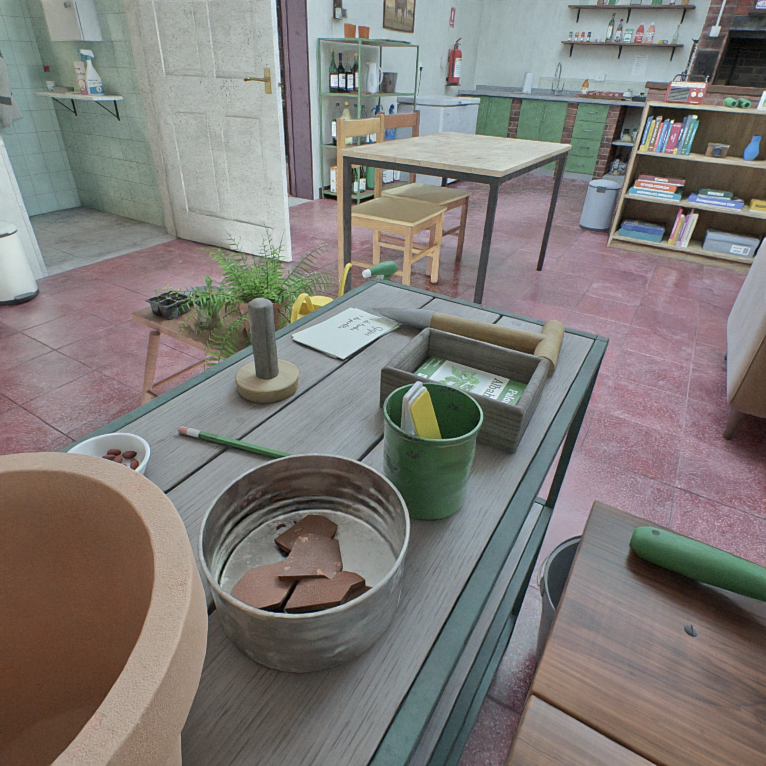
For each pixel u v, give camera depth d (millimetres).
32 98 3659
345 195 2387
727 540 1369
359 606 270
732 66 5264
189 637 158
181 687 153
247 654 294
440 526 388
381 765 252
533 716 304
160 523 186
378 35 4715
